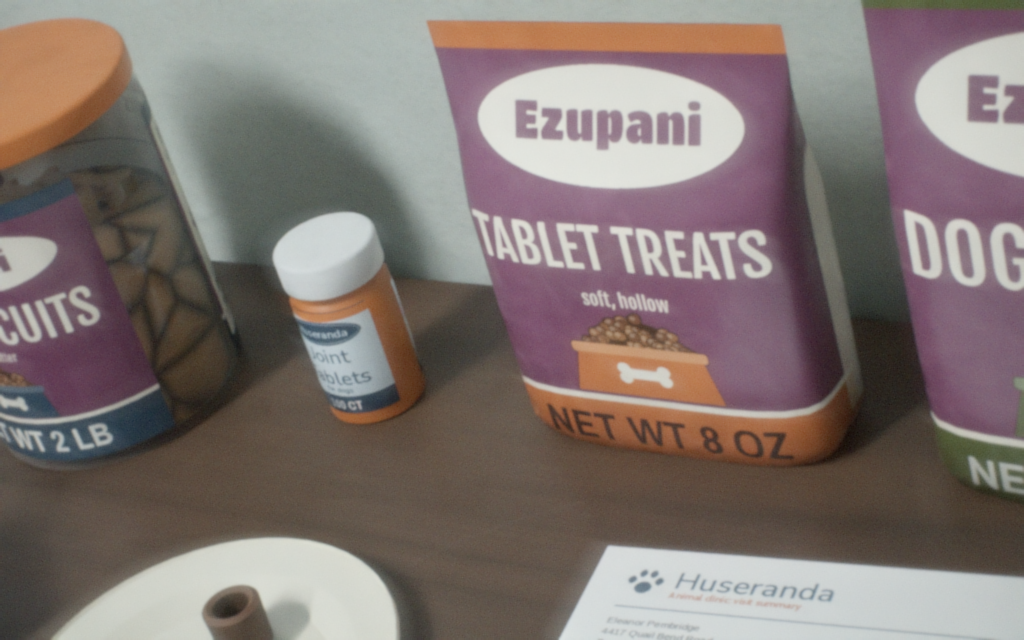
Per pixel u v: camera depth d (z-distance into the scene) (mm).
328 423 977
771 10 888
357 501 922
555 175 833
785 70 775
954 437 805
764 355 827
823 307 828
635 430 886
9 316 948
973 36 726
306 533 913
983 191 733
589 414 894
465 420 951
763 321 817
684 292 824
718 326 827
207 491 958
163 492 966
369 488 928
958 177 737
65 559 943
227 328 1020
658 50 798
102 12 1088
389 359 953
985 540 800
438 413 961
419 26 989
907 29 738
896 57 743
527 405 948
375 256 934
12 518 980
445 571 868
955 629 765
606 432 896
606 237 828
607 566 842
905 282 779
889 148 755
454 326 1017
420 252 1080
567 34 815
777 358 826
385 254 1094
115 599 887
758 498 854
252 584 878
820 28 882
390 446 950
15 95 939
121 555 935
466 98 852
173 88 1097
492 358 986
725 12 900
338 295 928
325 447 962
